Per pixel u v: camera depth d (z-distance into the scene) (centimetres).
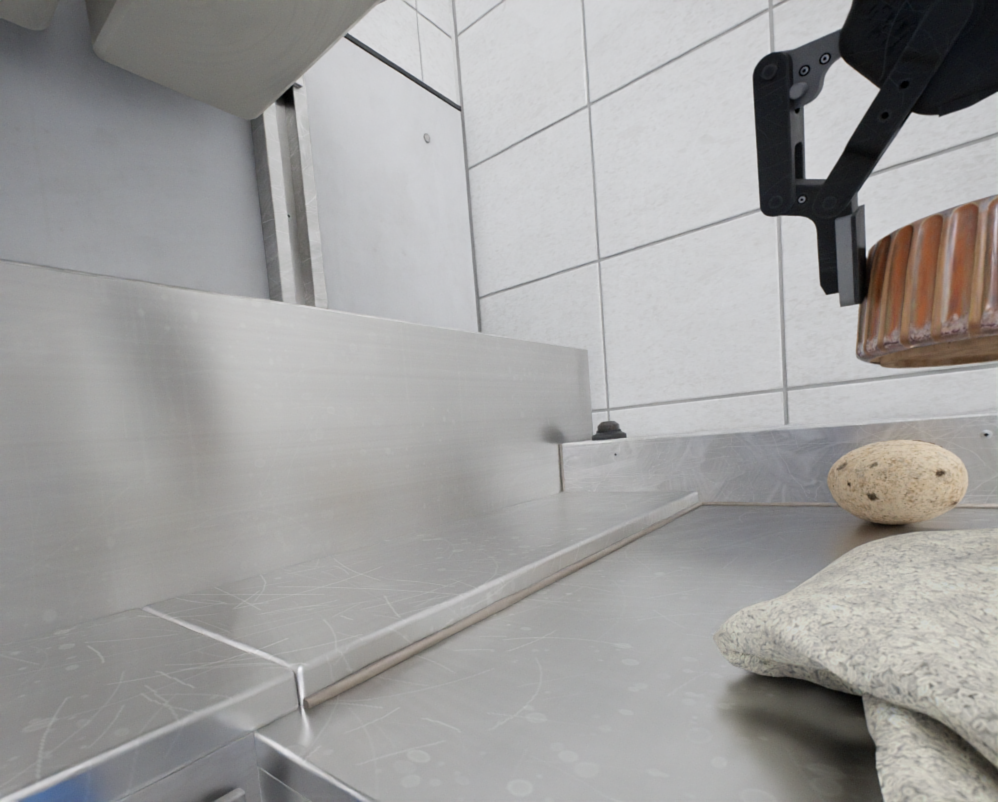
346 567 34.7
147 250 47.5
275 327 36.5
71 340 27.6
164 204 48.6
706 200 61.6
